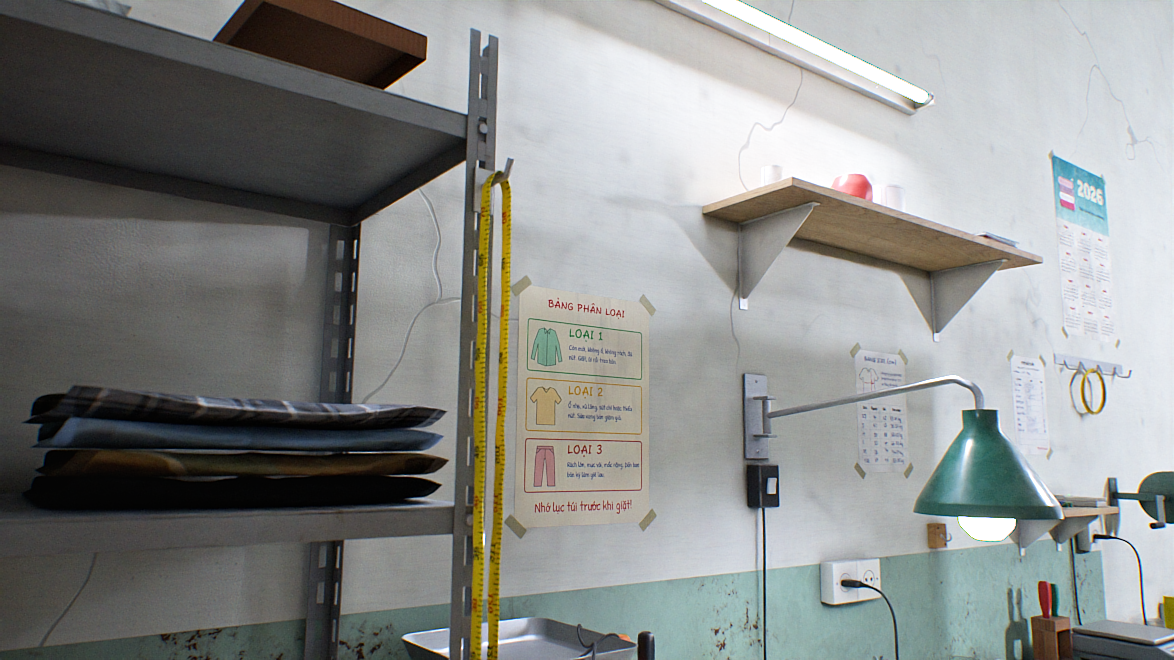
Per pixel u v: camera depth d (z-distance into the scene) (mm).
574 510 1449
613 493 1505
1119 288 3001
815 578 1813
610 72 1621
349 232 1242
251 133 946
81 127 934
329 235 1224
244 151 1003
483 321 832
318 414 781
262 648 1117
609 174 1588
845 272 2009
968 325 2330
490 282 882
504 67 1469
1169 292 3296
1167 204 3397
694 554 1607
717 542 1648
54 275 1022
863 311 2035
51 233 1025
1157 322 3183
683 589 1580
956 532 2171
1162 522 2600
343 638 1183
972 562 2200
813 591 1804
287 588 1145
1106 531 2706
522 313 1431
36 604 973
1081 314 2782
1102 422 2784
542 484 1415
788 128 1940
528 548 1384
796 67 1986
